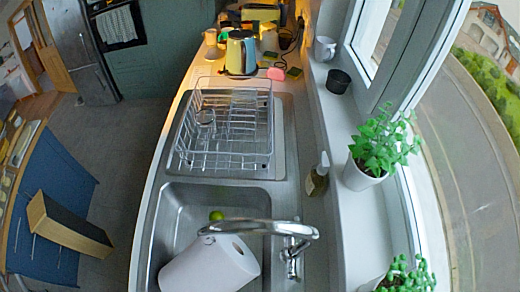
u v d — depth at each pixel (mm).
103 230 1277
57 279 735
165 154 721
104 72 1650
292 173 720
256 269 543
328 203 625
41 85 2429
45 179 831
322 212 652
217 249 481
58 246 865
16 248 420
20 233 497
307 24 941
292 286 518
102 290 1030
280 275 535
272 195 671
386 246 431
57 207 764
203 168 709
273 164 741
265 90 946
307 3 917
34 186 711
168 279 475
